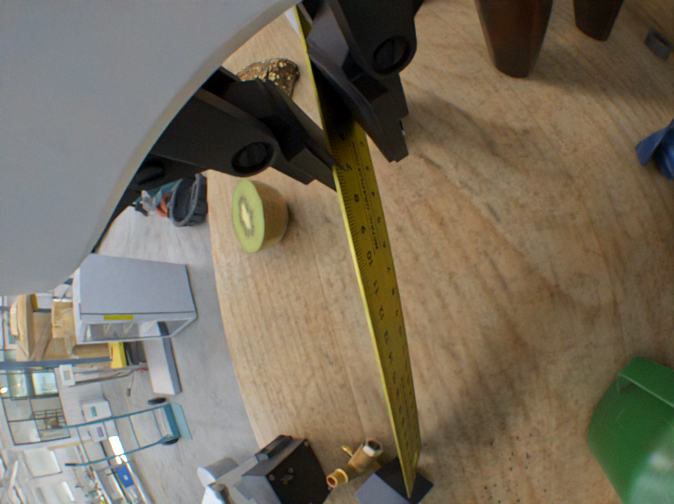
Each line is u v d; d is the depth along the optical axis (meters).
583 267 0.115
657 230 0.088
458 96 0.156
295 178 0.073
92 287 0.992
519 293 0.132
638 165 0.095
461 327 0.144
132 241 2.429
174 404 1.759
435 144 0.162
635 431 0.051
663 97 0.072
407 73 0.175
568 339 0.114
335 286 0.183
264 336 0.206
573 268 0.118
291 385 0.191
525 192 0.134
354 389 0.168
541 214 0.129
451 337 0.146
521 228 0.134
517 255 0.134
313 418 0.179
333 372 0.176
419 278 0.159
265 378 0.202
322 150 0.056
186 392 1.675
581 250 0.116
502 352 0.132
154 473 2.143
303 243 0.198
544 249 0.127
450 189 0.155
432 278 0.155
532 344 0.124
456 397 0.139
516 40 0.100
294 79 0.222
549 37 0.121
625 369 0.071
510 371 0.128
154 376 1.803
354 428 0.165
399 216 0.168
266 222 0.167
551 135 0.127
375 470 0.135
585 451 0.092
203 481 1.199
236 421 1.403
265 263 0.213
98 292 1.018
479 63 0.150
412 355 0.155
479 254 0.144
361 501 0.122
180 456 1.752
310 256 0.194
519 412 0.120
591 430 0.089
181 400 1.712
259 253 0.217
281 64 0.210
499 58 0.127
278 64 0.211
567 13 0.108
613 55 0.093
